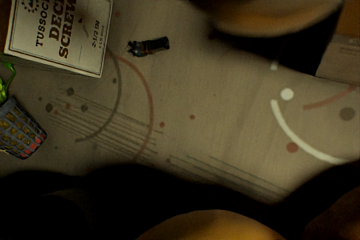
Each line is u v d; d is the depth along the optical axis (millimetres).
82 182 306
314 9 52
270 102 237
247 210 242
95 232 218
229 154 248
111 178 293
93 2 269
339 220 182
